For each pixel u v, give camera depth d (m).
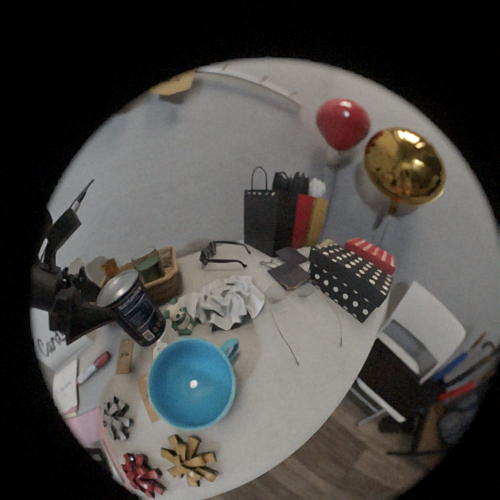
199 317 0.222
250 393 0.152
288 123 0.267
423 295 0.347
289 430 0.115
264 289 0.314
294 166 0.462
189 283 0.311
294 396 0.151
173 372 0.132
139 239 0.288
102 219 0.152
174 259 0.268
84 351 0.100
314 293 0.318
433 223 0.254
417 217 0.315
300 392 0.156
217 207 0.414
